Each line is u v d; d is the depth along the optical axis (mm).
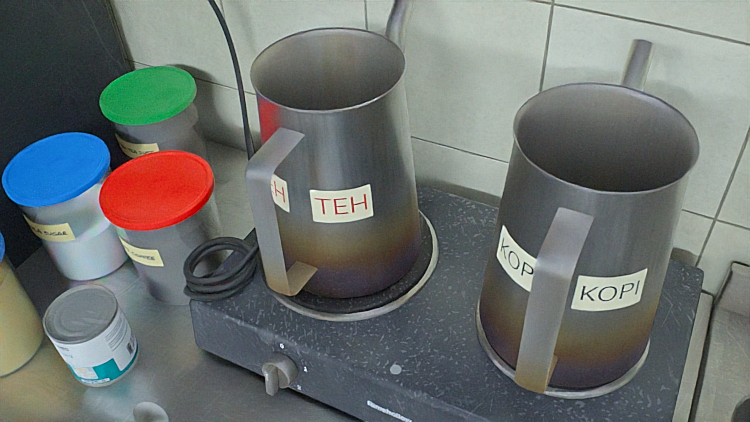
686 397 657
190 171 723
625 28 608
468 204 761
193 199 690
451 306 657
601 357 549
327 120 525
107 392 688
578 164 591
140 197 696
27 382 699
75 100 883
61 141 772
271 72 603
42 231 739
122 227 673
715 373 675
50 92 842
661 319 636
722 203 679
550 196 465
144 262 715
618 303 508
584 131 562
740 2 545
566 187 452
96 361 666
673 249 744
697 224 708
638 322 537
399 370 607
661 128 518
